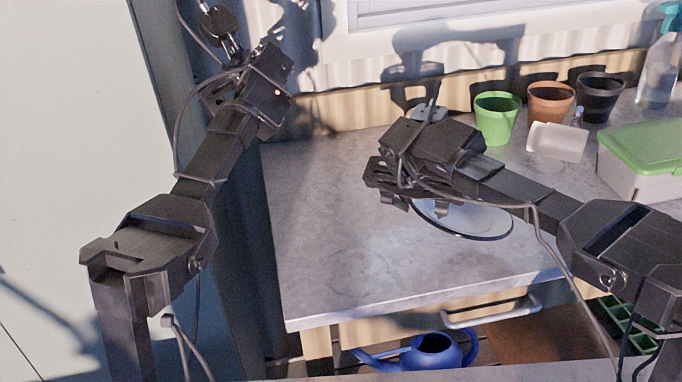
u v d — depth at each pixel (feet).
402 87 3.858
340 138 3.921
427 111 2.433
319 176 3.545
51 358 3.041
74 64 2.052
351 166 3.617
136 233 1.697
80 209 2.463
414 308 2.821
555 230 1.594
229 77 2.476
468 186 1.809
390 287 2.712
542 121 3.723
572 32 3.973
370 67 3.870
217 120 1.988
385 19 3.676
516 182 1.745
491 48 3.979
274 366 5.751
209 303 3.021
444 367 4.337
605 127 3.823
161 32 2.580
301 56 3.713
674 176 2.895
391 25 3.712
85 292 2.783
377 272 2.803
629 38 4.135
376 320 2.819
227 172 1.903
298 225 3.151
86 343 3.022
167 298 1.535
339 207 3.265
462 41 3.820
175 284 1.551
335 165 3.638
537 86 3.840
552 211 1.603
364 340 2.907
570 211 1.595
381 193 2.548
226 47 2.386
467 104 4.063
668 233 1.442
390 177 2.445
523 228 3.008
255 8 3.450
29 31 1.945
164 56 2.550
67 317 2.868
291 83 3.787
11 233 2.467
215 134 1.956
